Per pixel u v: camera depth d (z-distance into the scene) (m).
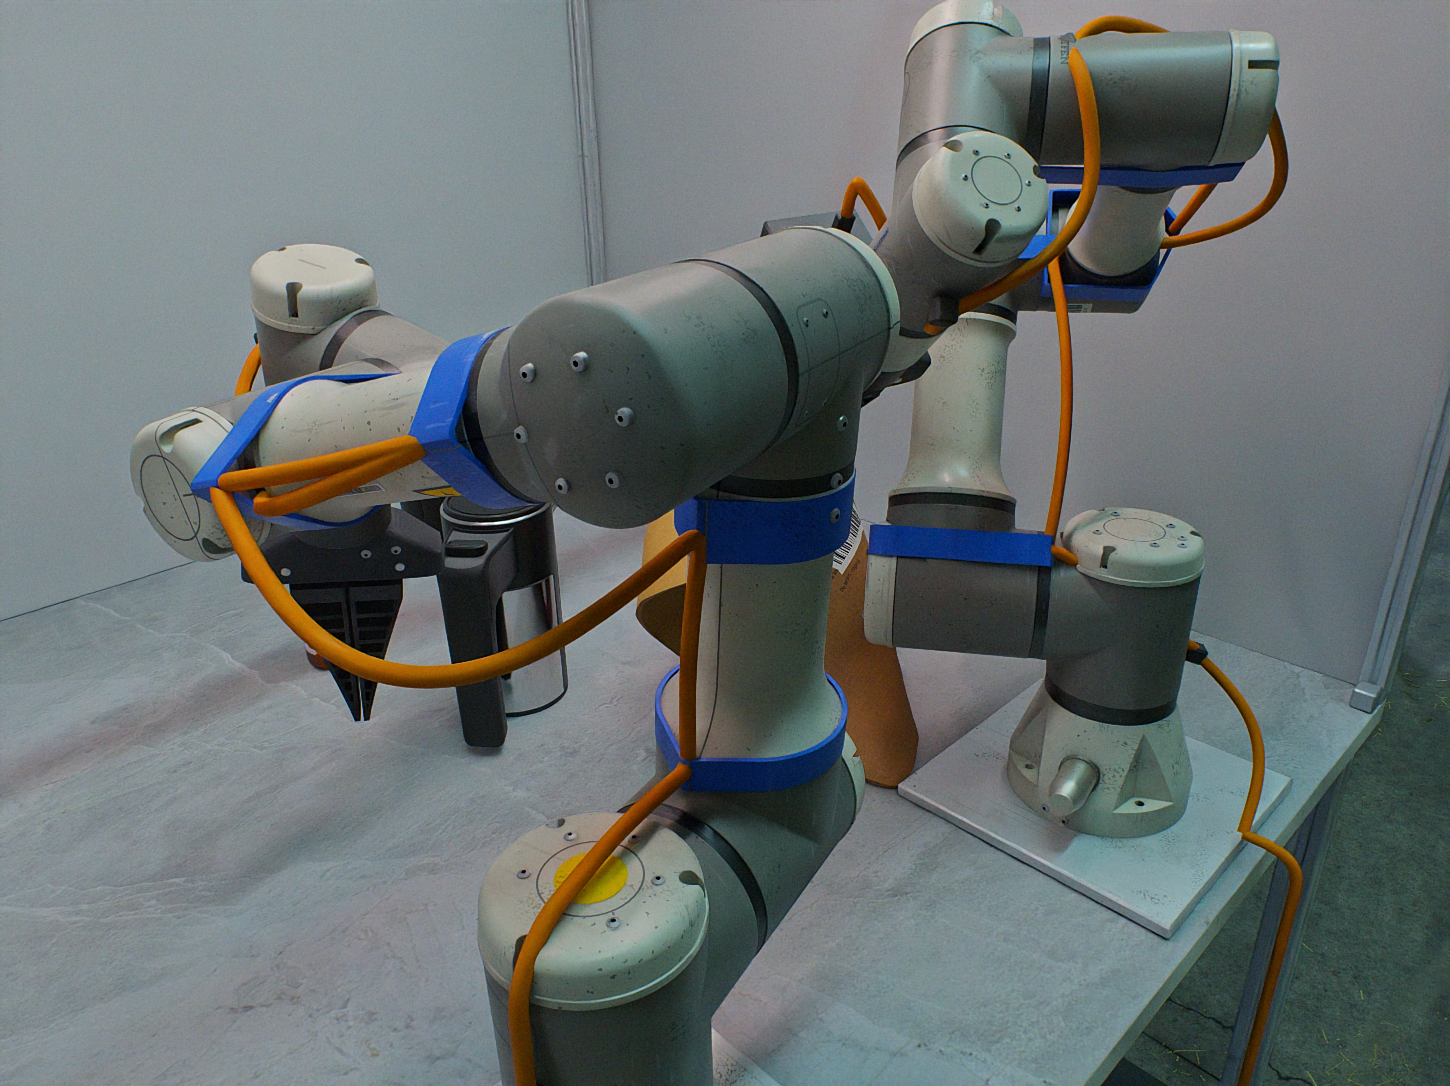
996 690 0.919
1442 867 1.812
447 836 0.760
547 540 0.859
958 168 0.488
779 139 1.181
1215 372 0.916
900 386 1.166
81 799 0.809
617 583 1.127
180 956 0.661
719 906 0.431
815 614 0.448
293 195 1.165
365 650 0.712
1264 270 0.862
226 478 0.391
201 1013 0.621
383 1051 0.594
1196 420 0.941
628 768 0.829
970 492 0.706
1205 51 0.510
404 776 0.826
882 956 0.648
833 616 0.844
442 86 1.250
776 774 0.458
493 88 1.296
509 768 0.832
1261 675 0.931
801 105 1.144
